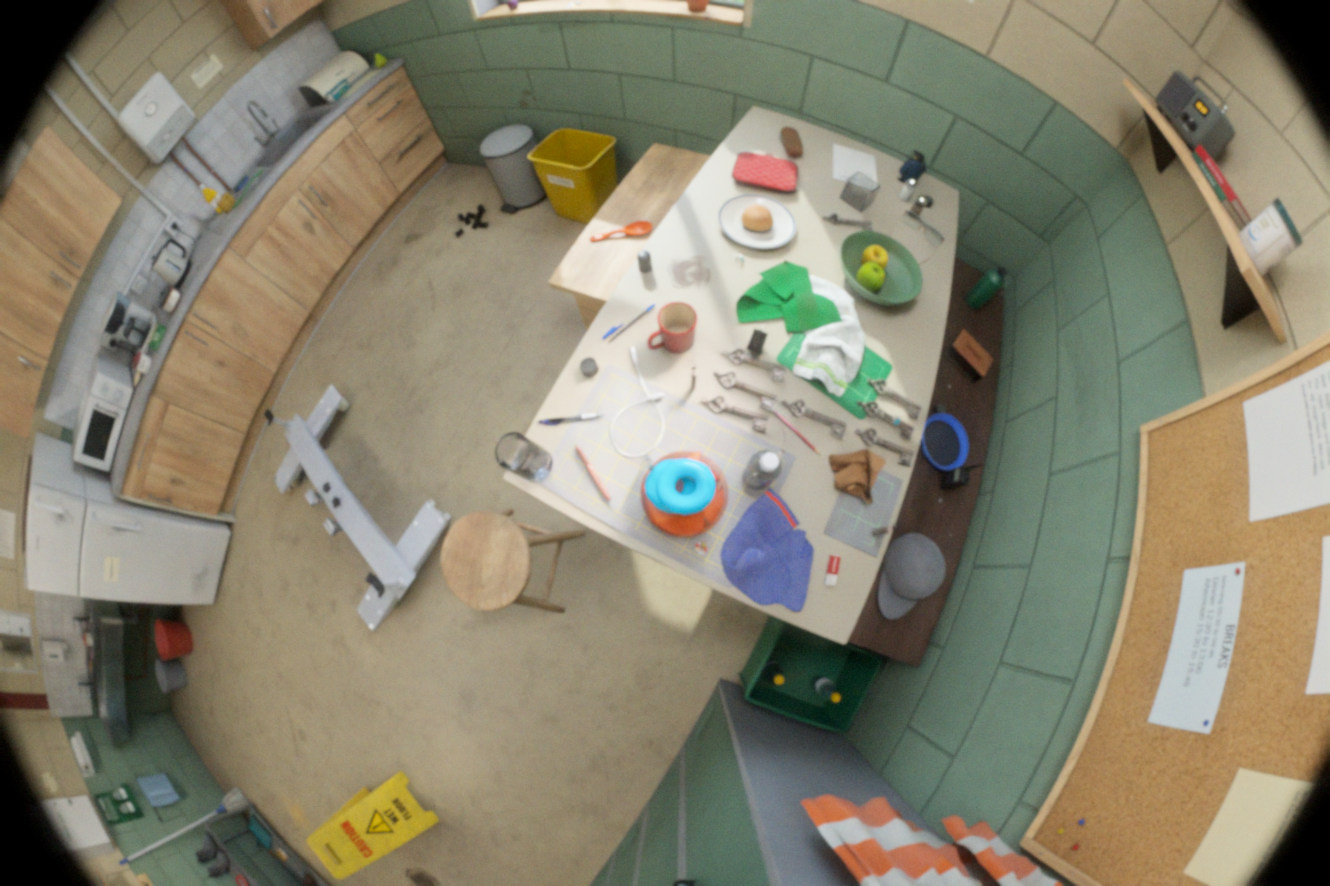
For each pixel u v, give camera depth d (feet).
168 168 2.110
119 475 2.376
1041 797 1.169
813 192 3.389
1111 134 1.621
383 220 6.392
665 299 3.093
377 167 5.369
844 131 3.676
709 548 2.621
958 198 3.433
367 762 4.171
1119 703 1.035
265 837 3.147
